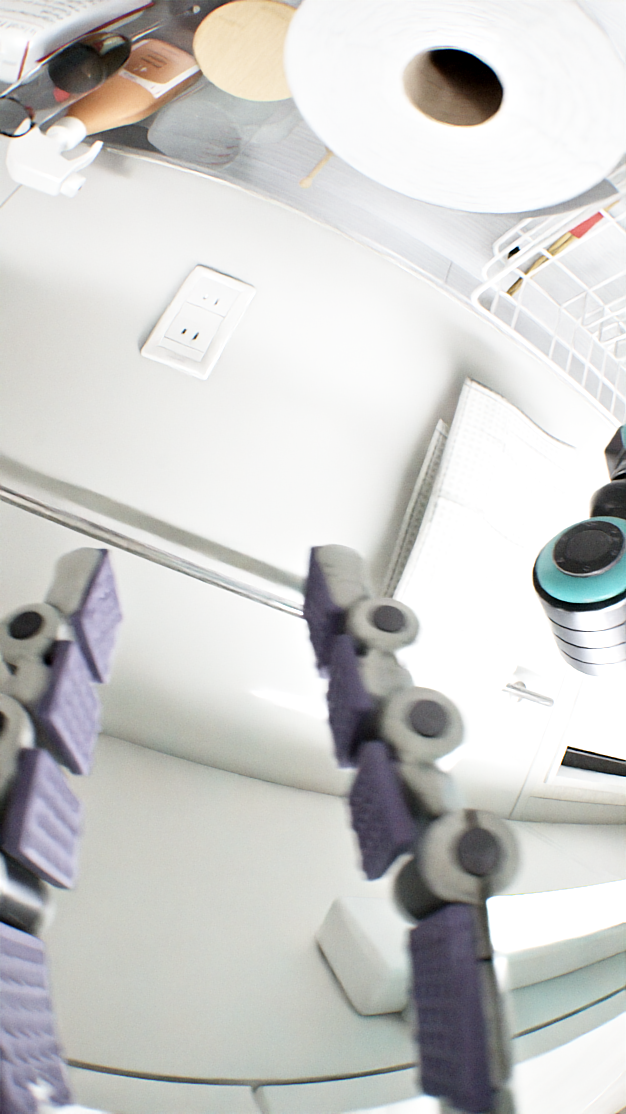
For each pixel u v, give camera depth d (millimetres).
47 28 90
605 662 198
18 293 326
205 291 383
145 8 135
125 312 366
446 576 412
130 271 363
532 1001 163
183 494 395
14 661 73
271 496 422
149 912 174
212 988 138
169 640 396
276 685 429
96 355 361
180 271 380
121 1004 109
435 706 74
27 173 204
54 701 67
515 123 104
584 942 189
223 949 167
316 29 79
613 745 806
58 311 343
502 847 55
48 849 53
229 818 317
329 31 80
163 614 393
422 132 126
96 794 266
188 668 402
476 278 483
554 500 463
